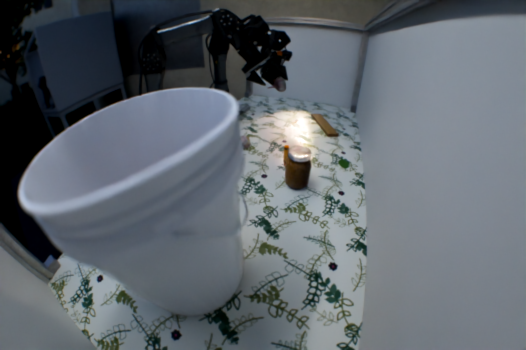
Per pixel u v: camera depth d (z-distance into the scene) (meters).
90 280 0.354
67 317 0.250
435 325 0.134
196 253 0.205
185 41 1.580
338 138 0.940
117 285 0.362
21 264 0.228
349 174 0.717
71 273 0.352
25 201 0.088
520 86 0.071
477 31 0.111
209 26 0.443
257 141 0.892
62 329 0.186
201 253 0.213
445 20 0.173
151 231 0.141
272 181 0.677
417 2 0.234
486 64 0.111
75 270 0.362
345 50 1.087
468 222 0.140
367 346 0.260
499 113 0.103
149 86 0.504
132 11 1.444
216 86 0.916
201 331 0.317
